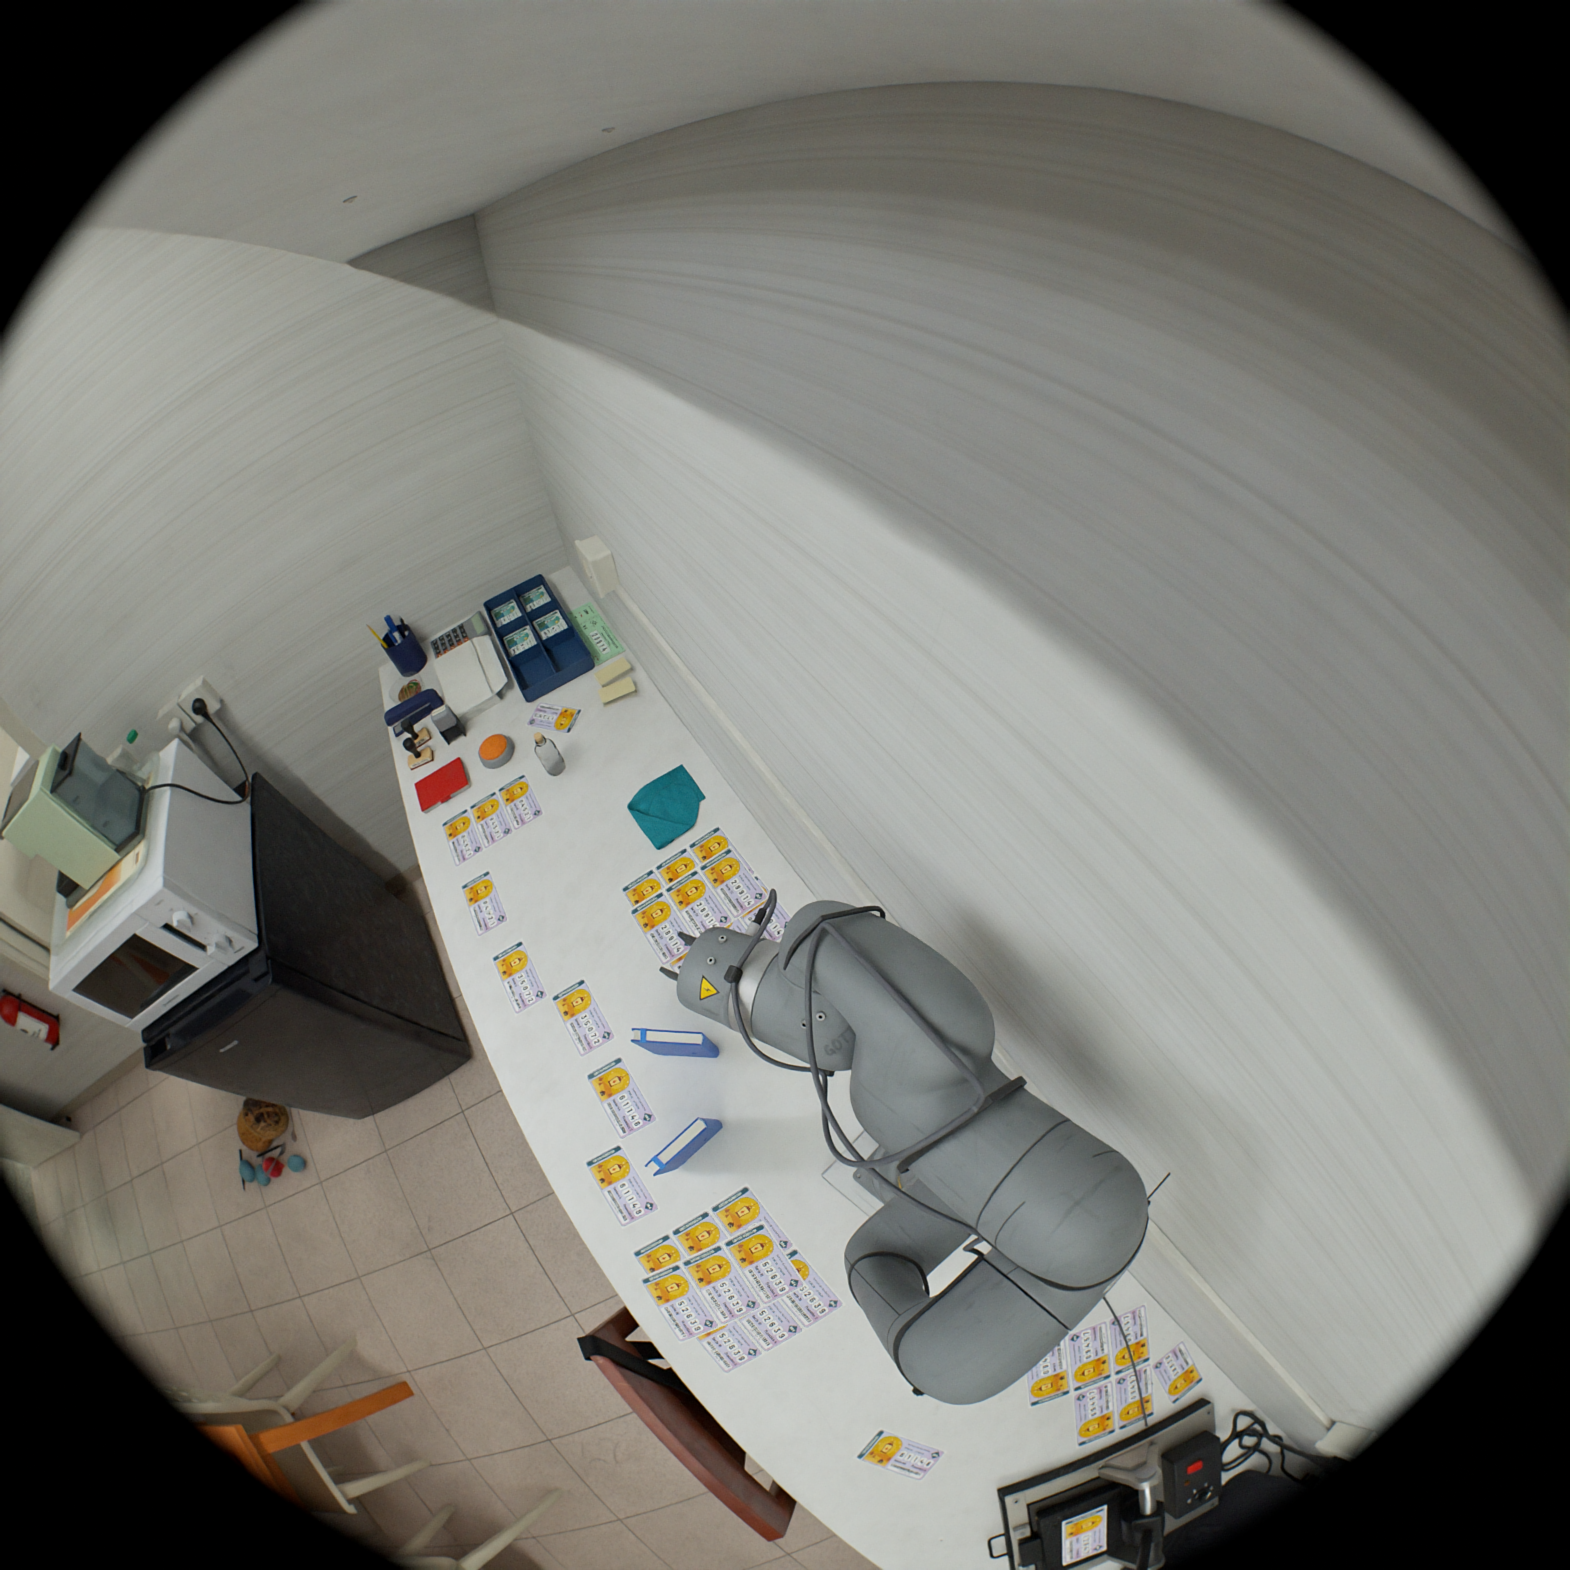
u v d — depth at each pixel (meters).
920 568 0.309
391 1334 0.857
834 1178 0.627
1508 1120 0.079
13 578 0.375
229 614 0.857
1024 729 0.302
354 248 0.419
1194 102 0.064
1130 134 0.089
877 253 0.202
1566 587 0.051
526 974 0.806
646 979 0.807
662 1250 0.579
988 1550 0.234
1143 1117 0.356
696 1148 0.635
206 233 0.071
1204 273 0.106
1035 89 0.097
